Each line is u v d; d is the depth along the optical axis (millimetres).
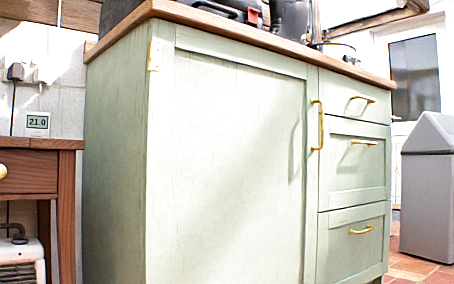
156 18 685
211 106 775
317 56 989
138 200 679
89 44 1050
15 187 615
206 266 748
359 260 1165
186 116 732
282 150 918
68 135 1021
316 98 1013
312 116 996
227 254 787
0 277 670
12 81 911
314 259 982
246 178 833
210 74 777
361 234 1175
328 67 1054
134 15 719
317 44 1373
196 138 746
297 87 970
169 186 690
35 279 667
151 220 661
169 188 690
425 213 1734
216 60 789
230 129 807
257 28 906
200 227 743
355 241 1148
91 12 1077
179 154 718
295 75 955
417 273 1508
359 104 1176
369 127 1216
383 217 1287
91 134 963
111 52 868
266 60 883
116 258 769
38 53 968
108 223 817
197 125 749
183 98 729
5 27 905
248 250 828
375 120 1249
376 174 1256
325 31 4138
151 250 657
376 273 1235
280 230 903
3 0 793
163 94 690
